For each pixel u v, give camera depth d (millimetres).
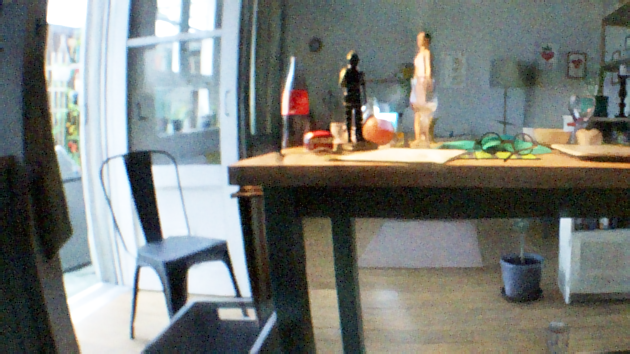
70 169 2228
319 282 2605
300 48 4537
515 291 2513
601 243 2448
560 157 983
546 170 829
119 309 1872
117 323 1730
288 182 765
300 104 929
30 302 985
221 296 2243
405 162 797
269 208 813
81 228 2337
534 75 4961
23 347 923
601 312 2404
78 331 1564
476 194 887
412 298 2483
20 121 906
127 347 1551
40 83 943
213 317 1133
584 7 4910
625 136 2406
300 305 853
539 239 3795
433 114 4877
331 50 4596
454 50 4795
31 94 938
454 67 4812
